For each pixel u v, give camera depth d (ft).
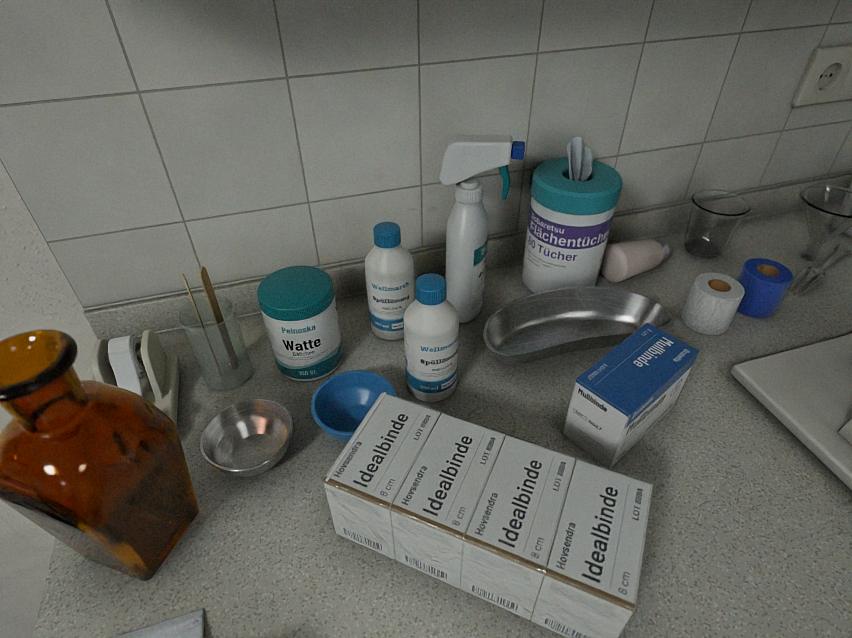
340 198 2.241
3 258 2.006
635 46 2.214
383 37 1.900
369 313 2.277
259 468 1.705
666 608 1.456
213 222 2.139
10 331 2.195
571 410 1.806
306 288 1.951
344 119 2.040
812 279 2.597
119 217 2.015
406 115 2.103
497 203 2.499
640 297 2.298
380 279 2.074
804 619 1.432
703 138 2.629
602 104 2.338
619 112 2.390
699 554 1.569
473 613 1.451
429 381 1.936
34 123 1.744
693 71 2.373
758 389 1.972
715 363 2.167
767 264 2.355
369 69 1.954
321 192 2.198
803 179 3.025
